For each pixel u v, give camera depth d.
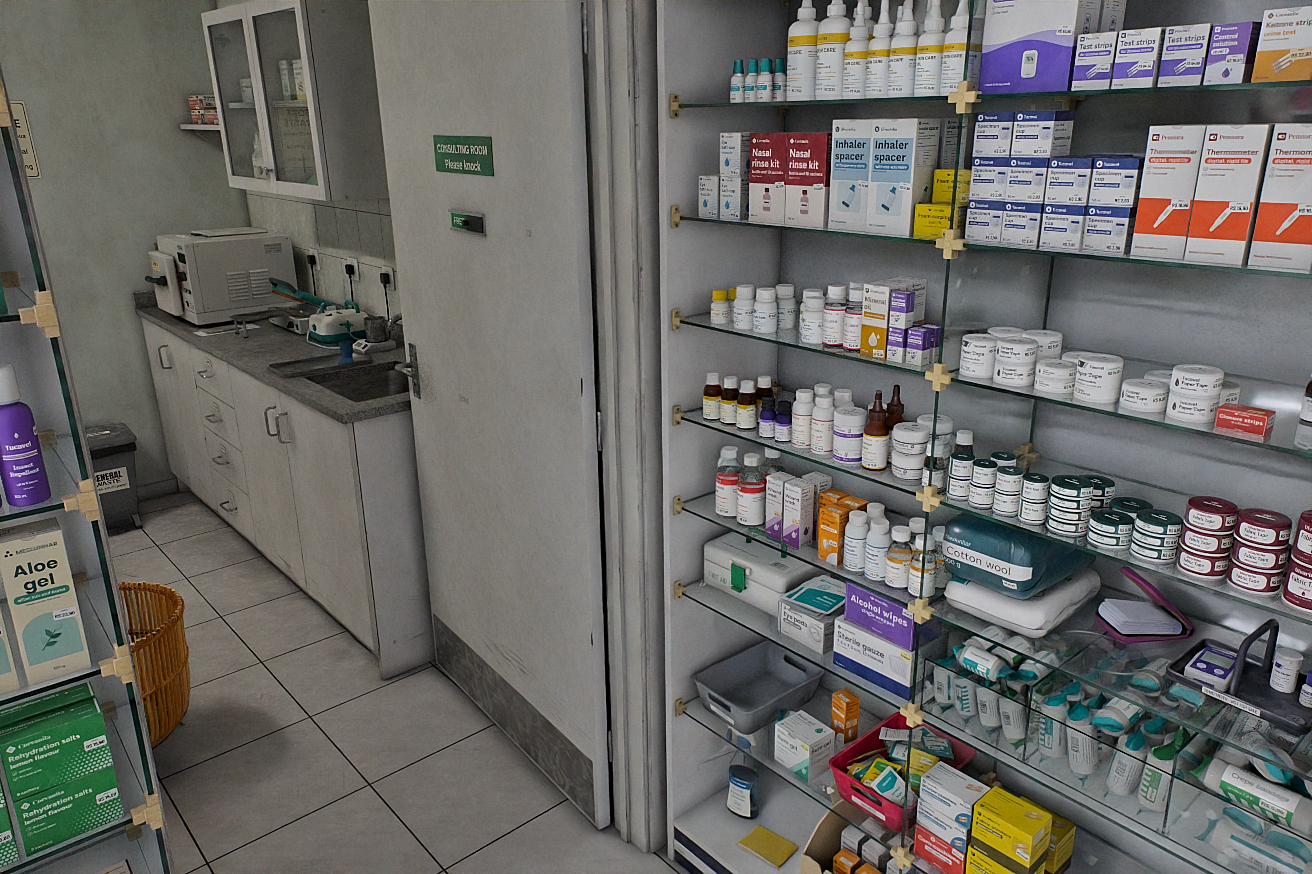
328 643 3.253
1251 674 1.375
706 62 1.785
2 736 1.052
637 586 2.090
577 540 2.164
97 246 4.162
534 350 2.148
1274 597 1.451
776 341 2.099
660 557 2.089
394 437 2.859
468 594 2.762
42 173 3.979
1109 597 1.647
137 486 4.487
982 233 1.366
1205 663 1.369
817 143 1.548
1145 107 1.438
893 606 1.650
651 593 2.097
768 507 1.827
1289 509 1.409
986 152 1.336
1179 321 1.465
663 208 1.806
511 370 2.259
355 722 2.827
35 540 1.010
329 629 3.342
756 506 1.866
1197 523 1.226
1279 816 1.249
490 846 2.340
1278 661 1.330
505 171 2.089
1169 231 1.181
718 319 1.817
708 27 1.770
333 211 3.794
